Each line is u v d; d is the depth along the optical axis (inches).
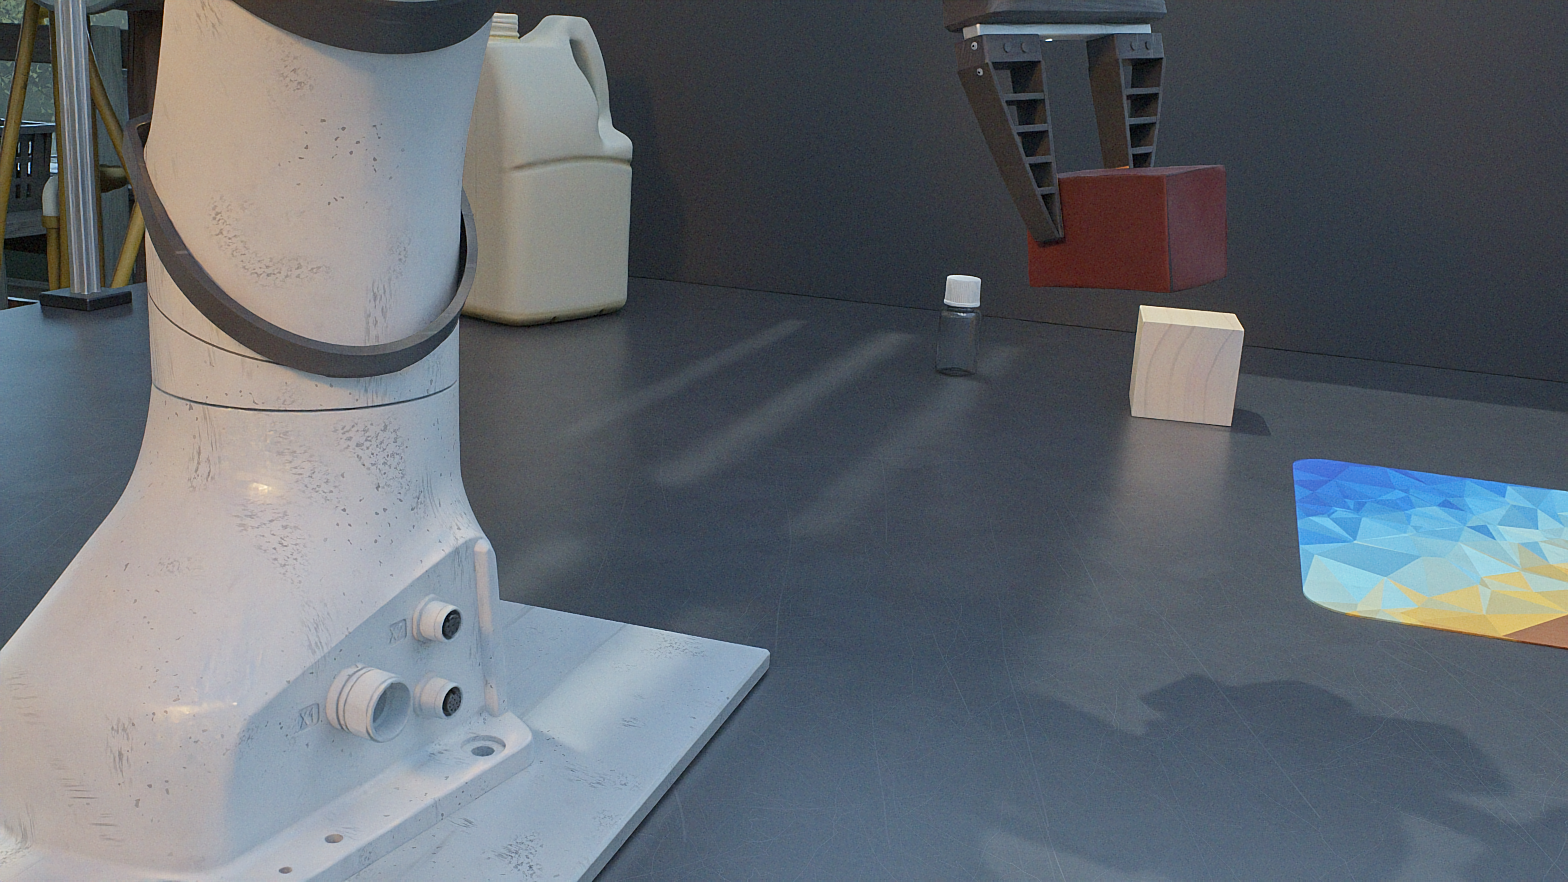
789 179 65.19
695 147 66.19
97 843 17.75
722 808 21.73
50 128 127.02
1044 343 58.62
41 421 39.41
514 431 41.27
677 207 67.12
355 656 19.41
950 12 24.97
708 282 67.49
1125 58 26.88
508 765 21.35
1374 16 56.43
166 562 18.85
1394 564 34.29
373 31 17.30
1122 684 26.91
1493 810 22.95
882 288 65.02
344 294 19.24
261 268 18.85
